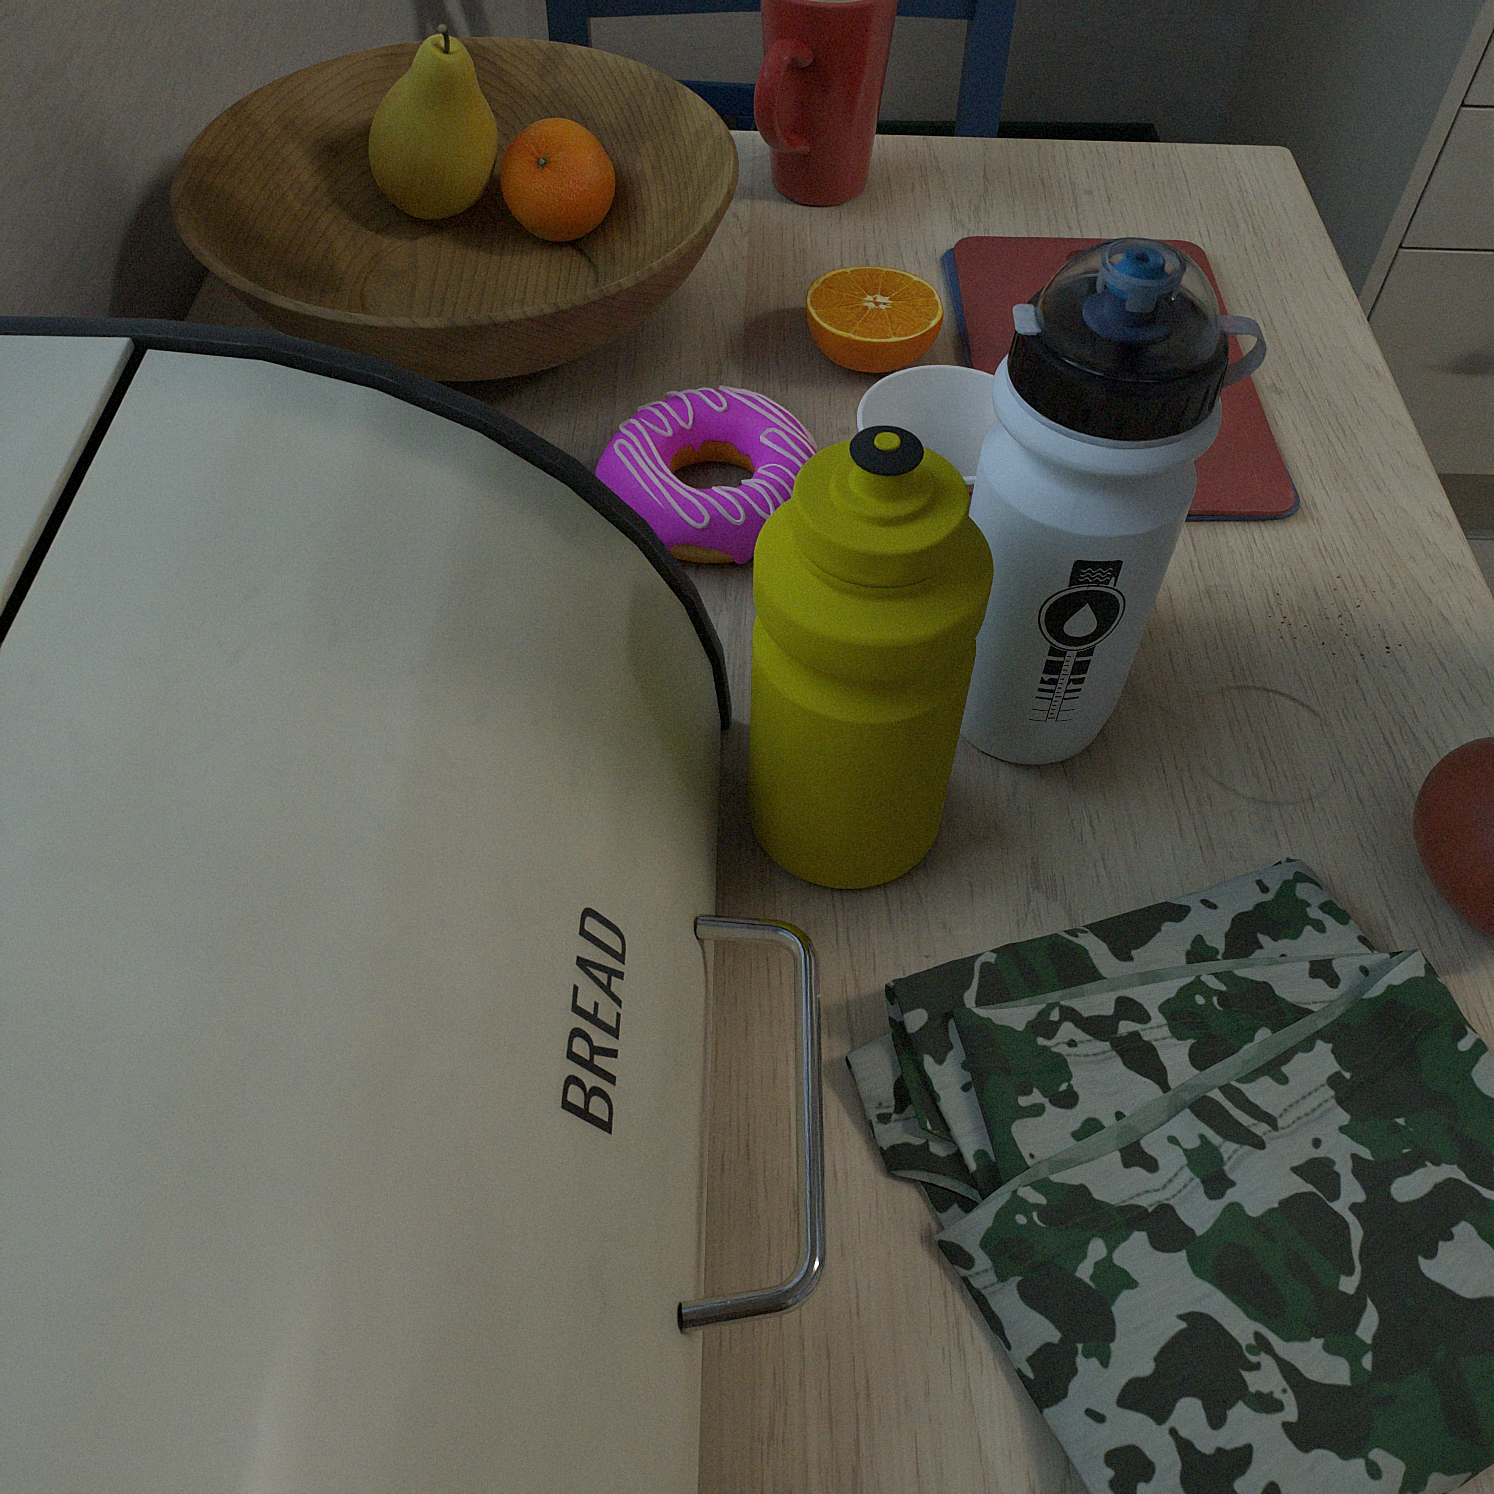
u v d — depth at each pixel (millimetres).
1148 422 396
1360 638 576
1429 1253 390
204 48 763
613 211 737
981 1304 397
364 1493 245
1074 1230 398
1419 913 489
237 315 711
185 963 279
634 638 431
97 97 644
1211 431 413
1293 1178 404
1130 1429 365
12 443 359
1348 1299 384
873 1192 421
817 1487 369
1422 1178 403
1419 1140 415
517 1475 270
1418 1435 362
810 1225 357
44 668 315
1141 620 474
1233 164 830
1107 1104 429
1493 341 1414
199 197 648
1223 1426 363
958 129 1219
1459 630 580
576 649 401
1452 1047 432
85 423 365
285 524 360
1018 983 449
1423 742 540
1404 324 1401
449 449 405
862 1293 402
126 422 371
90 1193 247
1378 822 515
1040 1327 385
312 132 720
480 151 700
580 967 343
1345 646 573
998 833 509
